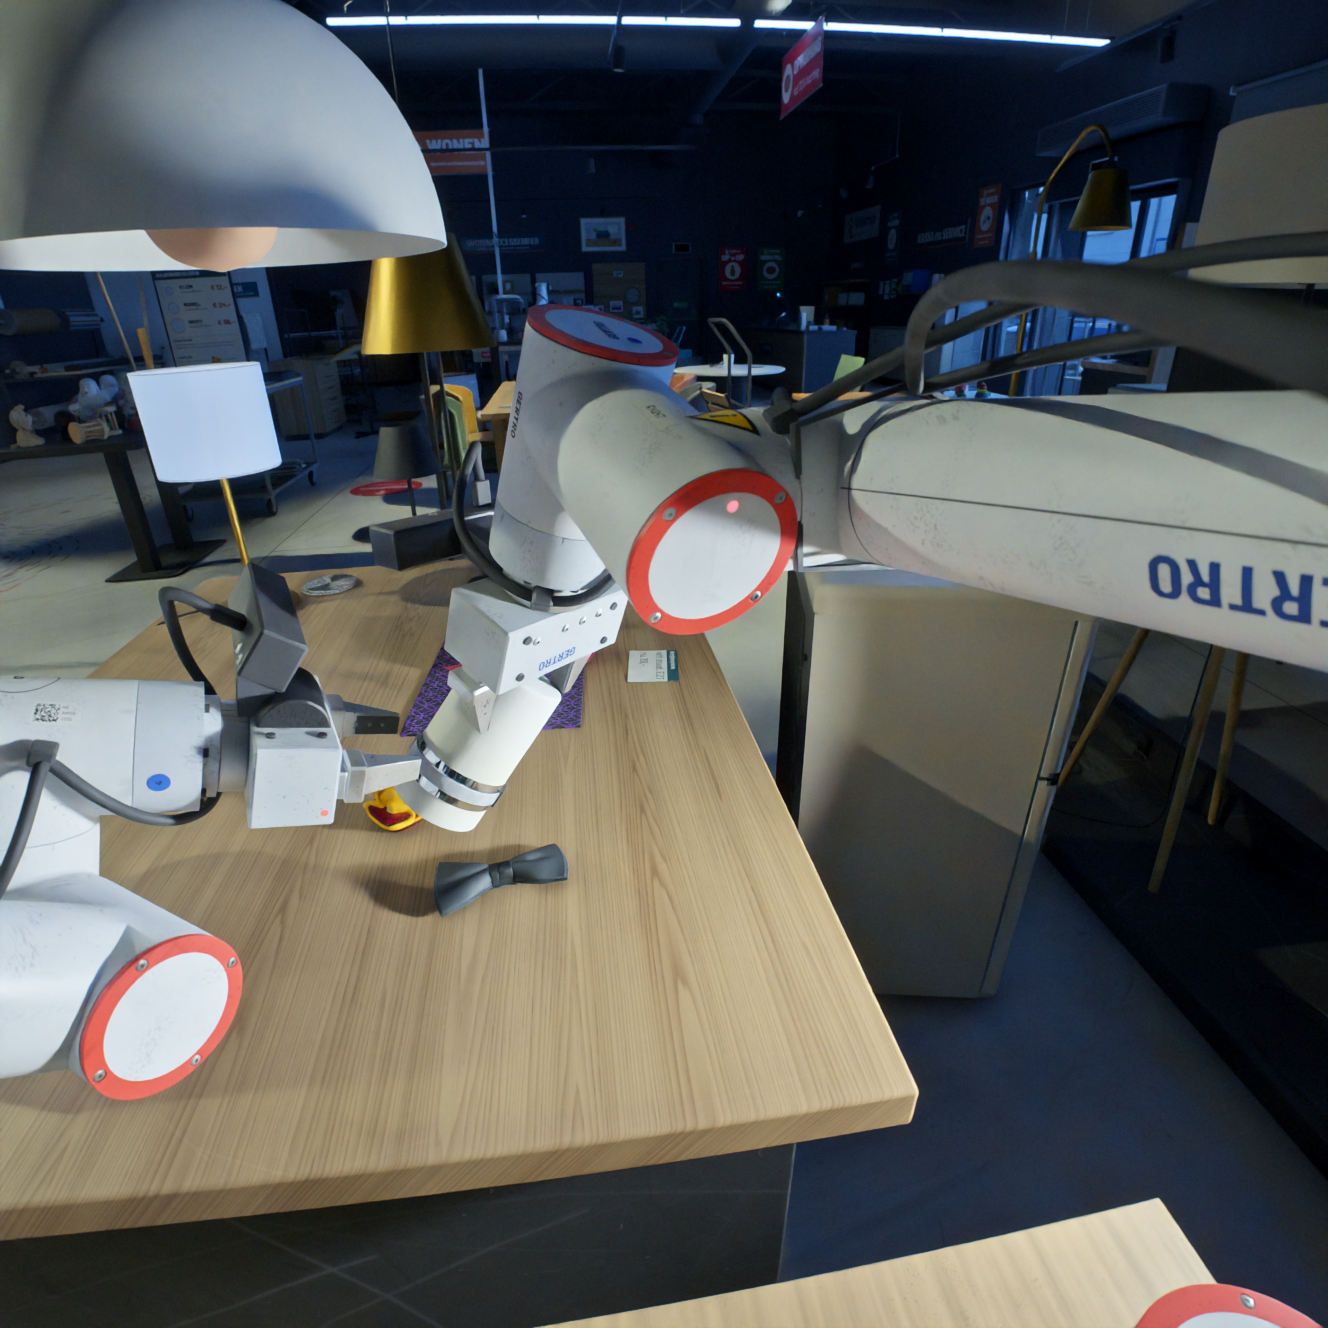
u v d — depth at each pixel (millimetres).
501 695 498
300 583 1492
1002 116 8684
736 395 5812
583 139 13233
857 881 1269
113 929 335
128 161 304
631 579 290
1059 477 228
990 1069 1255
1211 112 5870
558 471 337
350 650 1185
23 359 8091
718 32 7213
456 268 1102
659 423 304
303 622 1300
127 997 320
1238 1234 998
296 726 437
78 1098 498
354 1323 657
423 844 748
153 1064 337
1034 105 8080
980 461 255
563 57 7261
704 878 696
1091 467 219
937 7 8154
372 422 8215
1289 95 5181
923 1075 1251
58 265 466
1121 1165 1096
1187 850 1655
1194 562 194
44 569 4062
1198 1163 1091
